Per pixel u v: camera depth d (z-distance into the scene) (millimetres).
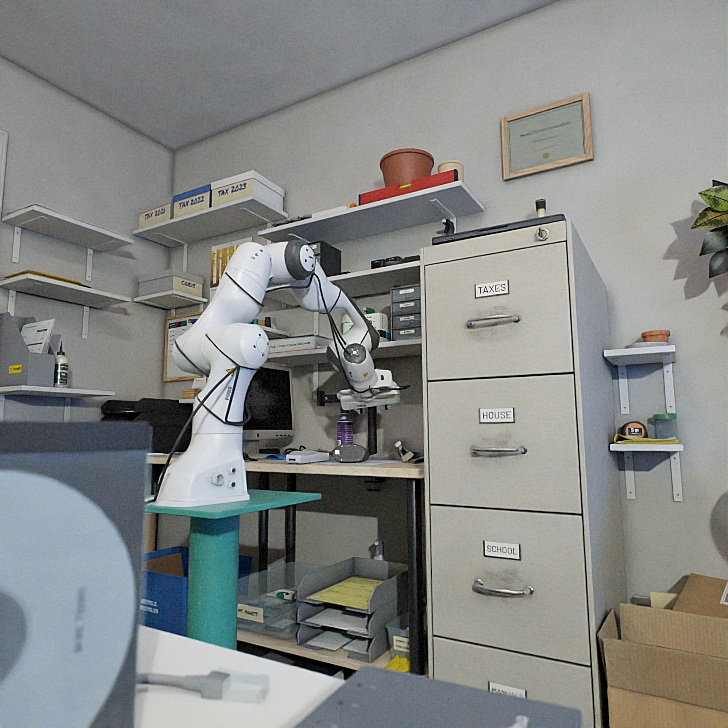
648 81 1829
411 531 1466
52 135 2475
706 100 1733
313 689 290
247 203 2424
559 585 1161
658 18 1835
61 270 2466
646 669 1042
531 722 207
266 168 2697
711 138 1714
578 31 1971
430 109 2252
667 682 1025
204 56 2309
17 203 2319
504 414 1262
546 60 2020
